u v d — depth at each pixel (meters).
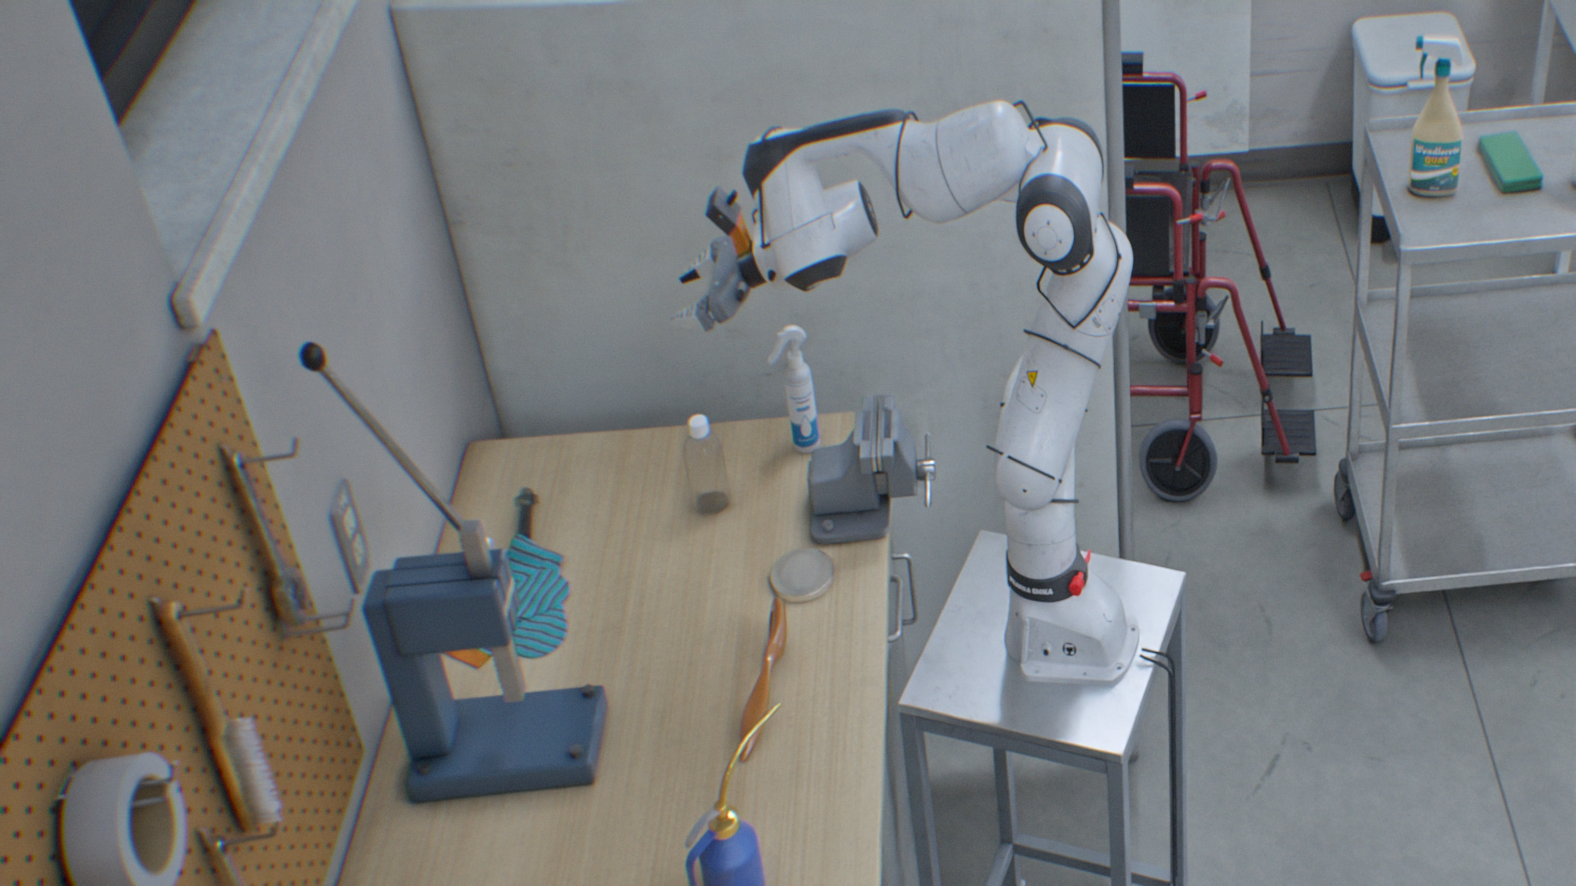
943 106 2.995
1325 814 3.721
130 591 1.876
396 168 2.792
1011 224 3.124
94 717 1.796
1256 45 5.201
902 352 3.233
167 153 2.259
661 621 2.730
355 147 2.631
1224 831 3.691
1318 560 4.266
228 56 2.430
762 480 2.960
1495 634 4.088
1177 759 3.153
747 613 2.741
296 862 2.223
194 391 2.040
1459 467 4.222
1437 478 4.194
